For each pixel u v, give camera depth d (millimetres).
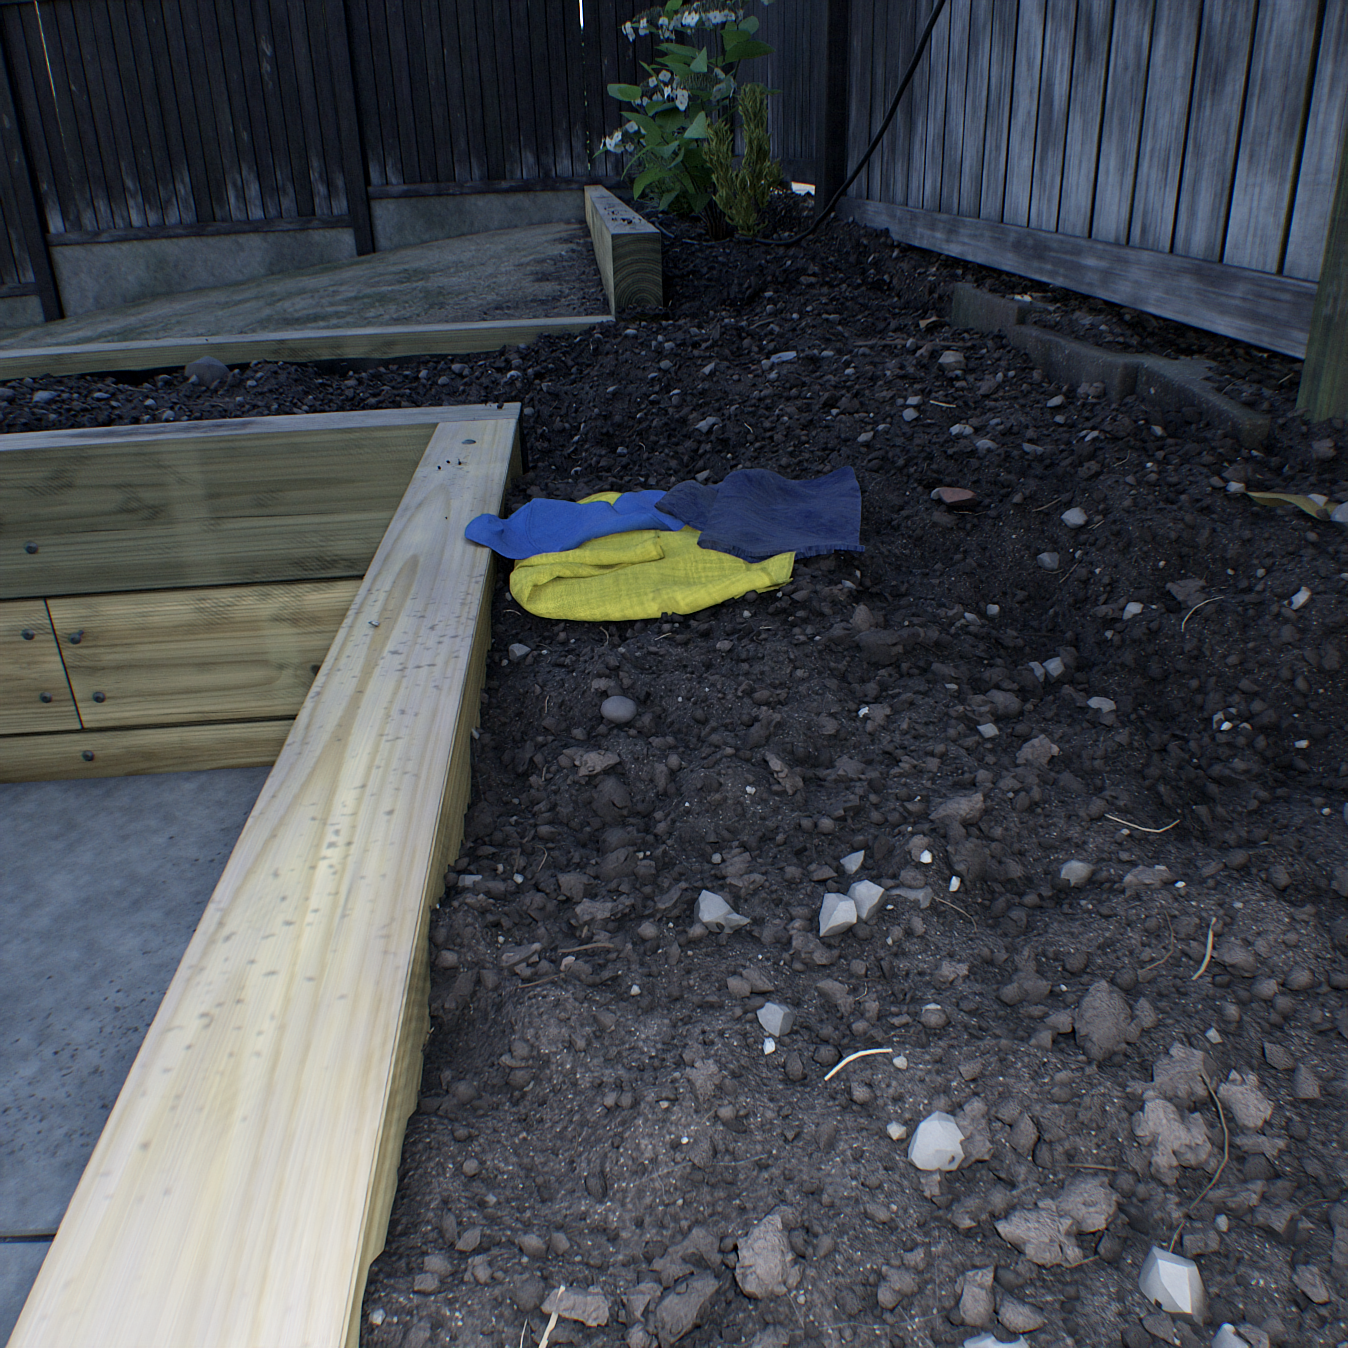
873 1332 299
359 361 2093
